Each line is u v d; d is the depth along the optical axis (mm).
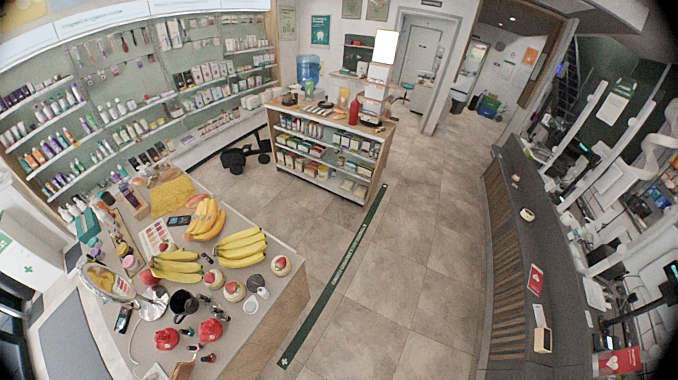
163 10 1263
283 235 1752
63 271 1009
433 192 2300
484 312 1227
